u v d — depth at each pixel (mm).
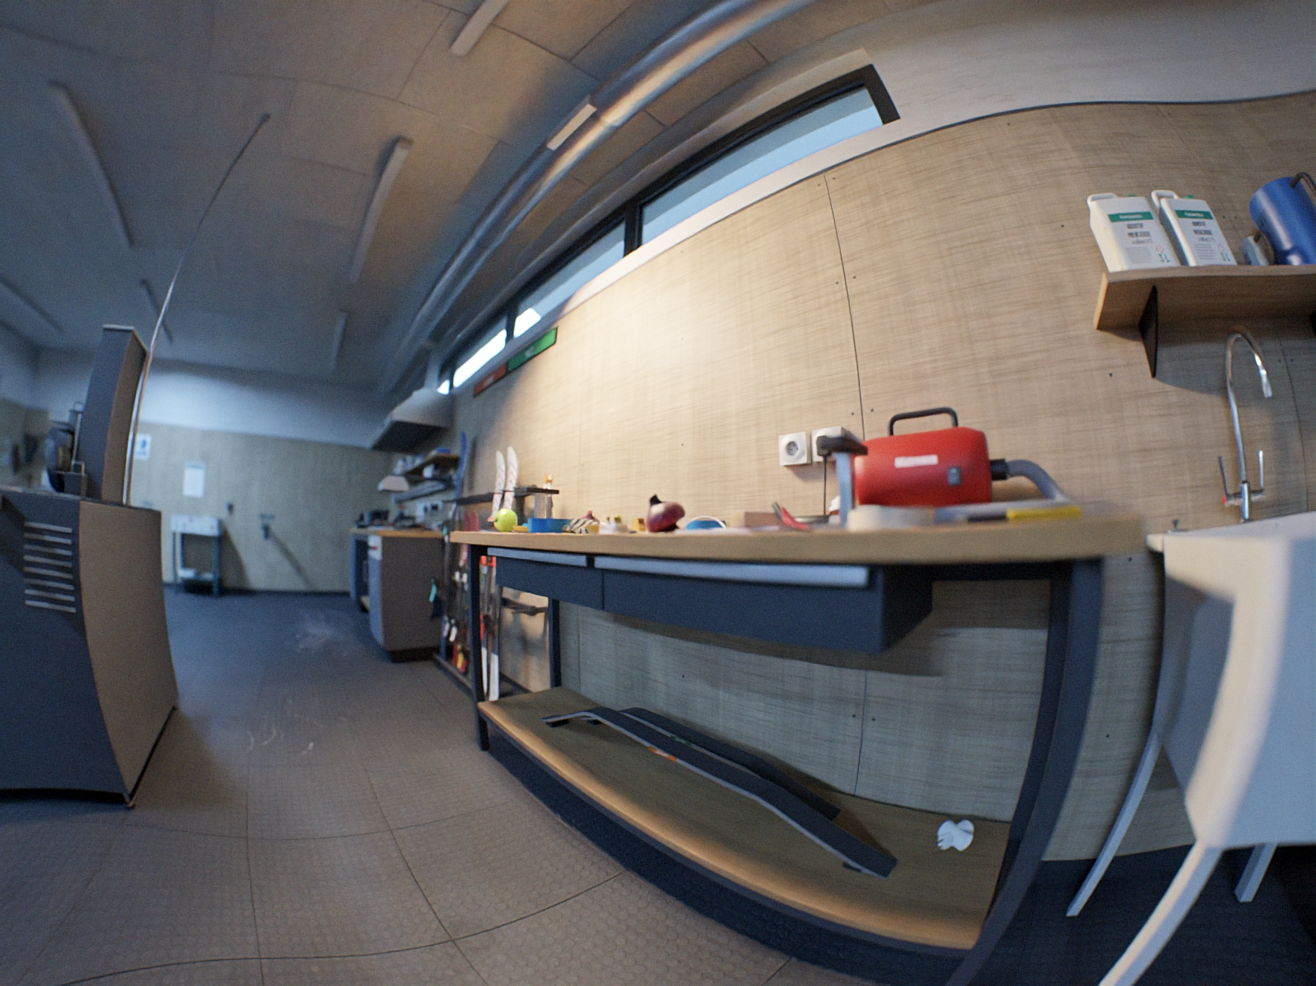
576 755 1149
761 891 595
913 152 902
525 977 444
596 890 775
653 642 1450
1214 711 166
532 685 2027
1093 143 516
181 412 2884
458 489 2678
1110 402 608
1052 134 601
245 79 526
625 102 1243
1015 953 310
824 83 1182
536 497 1409
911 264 929
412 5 689
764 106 1349
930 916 418
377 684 1972
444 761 1325
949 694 802
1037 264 707
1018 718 682
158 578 873
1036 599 702
